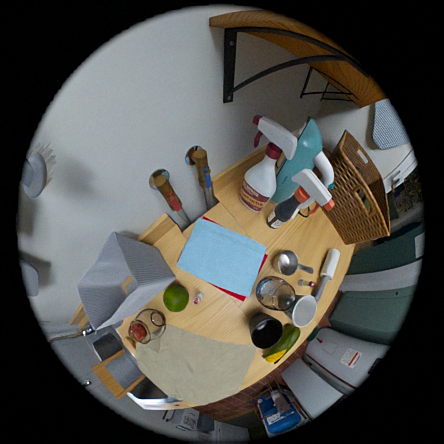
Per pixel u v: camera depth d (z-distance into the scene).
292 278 0.326
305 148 0.204
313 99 0.296
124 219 0.218
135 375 0.231
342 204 0.290
